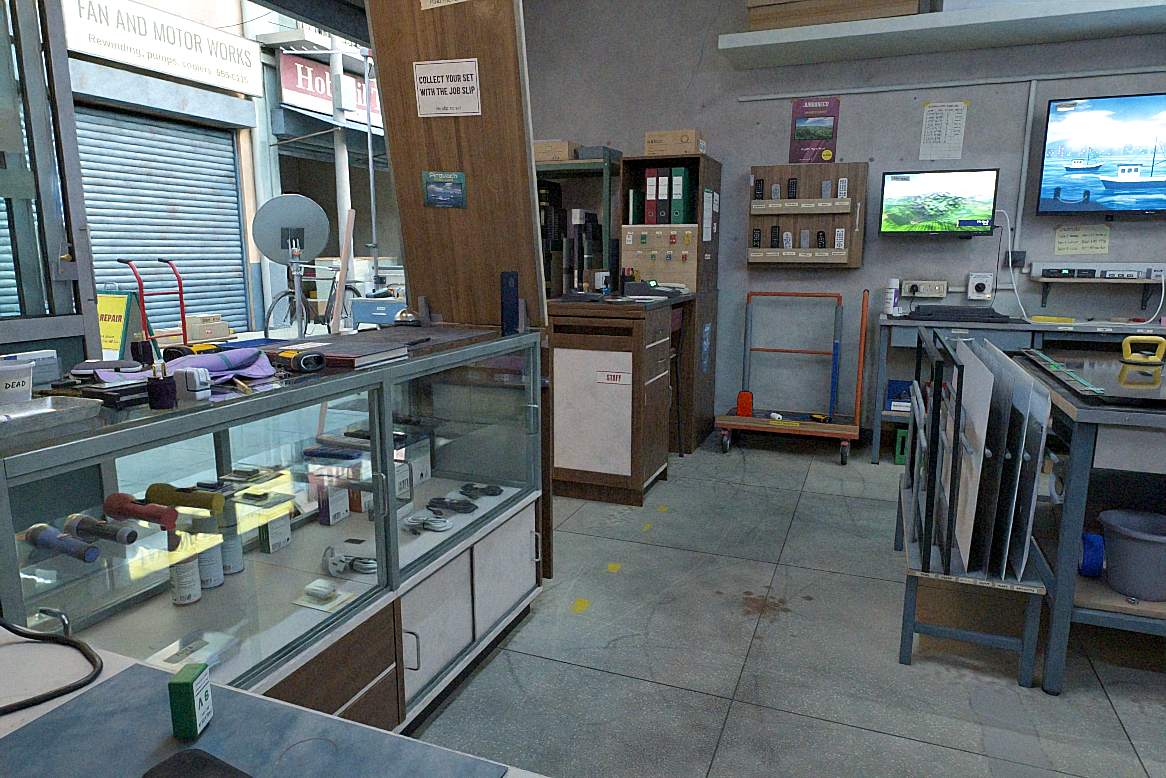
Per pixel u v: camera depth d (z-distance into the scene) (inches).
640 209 171.94
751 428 164.38
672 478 149.30
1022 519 81.59
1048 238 155.02
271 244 240.05
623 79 182.23
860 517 127.59
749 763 66.21
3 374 42.40
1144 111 140.71
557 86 188.73
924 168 161.31
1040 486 144.67
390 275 247.01
